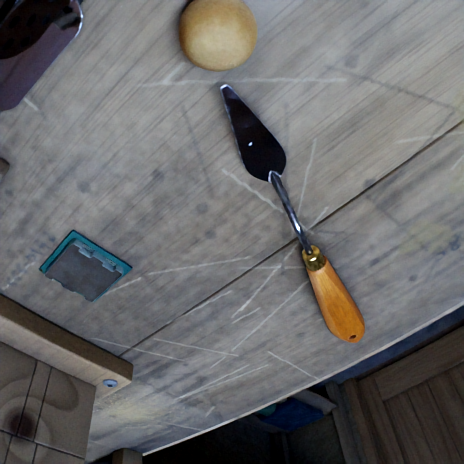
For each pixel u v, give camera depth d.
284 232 0.201
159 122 0.157
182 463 1.568
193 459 1.631
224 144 0.166
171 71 0.144
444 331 1.917
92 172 0.169
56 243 0.194
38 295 0.219
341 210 0.194
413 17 0.133
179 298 0.228
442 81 0.151
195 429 0.355
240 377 0.293
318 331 0.260
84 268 0.198
